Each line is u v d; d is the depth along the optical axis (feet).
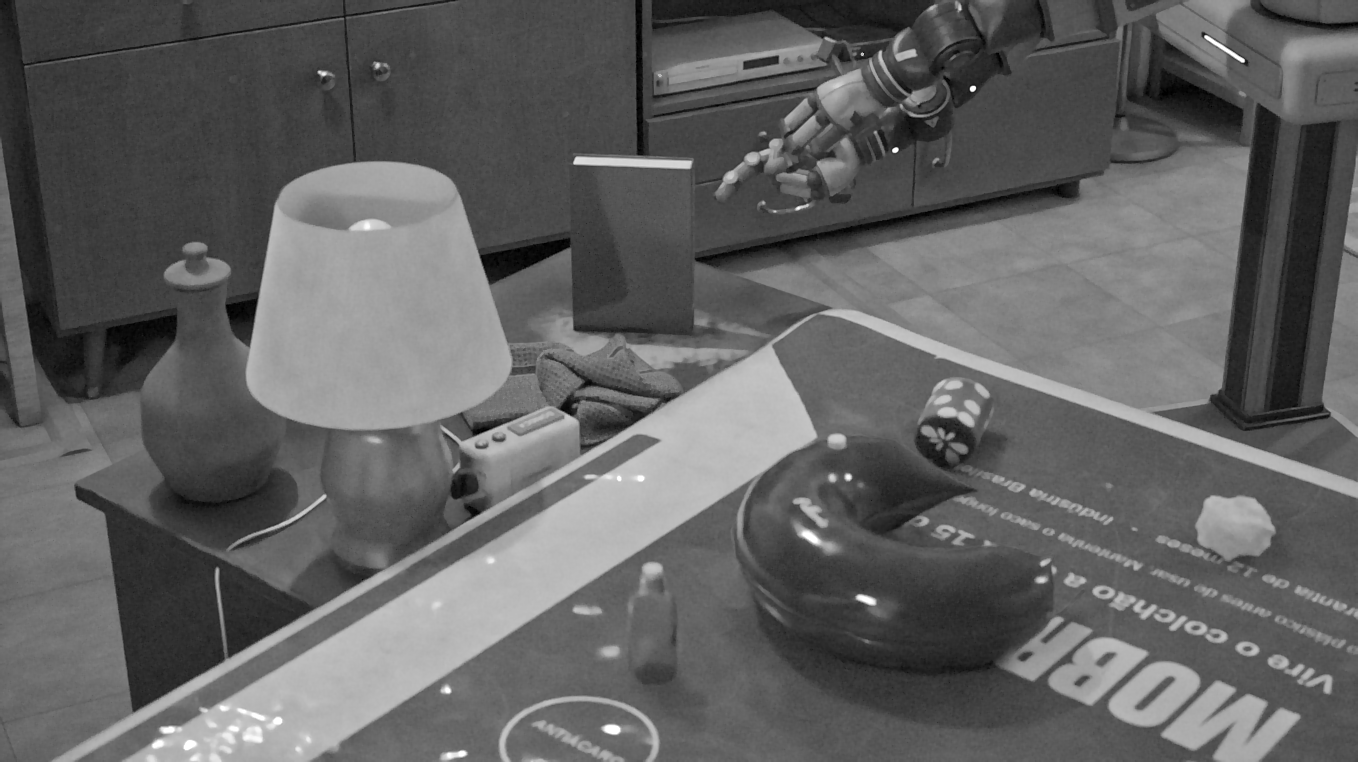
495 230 12.971
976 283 13.794
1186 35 8.593
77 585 10.779
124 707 9.897
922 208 14.349
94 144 11.697
